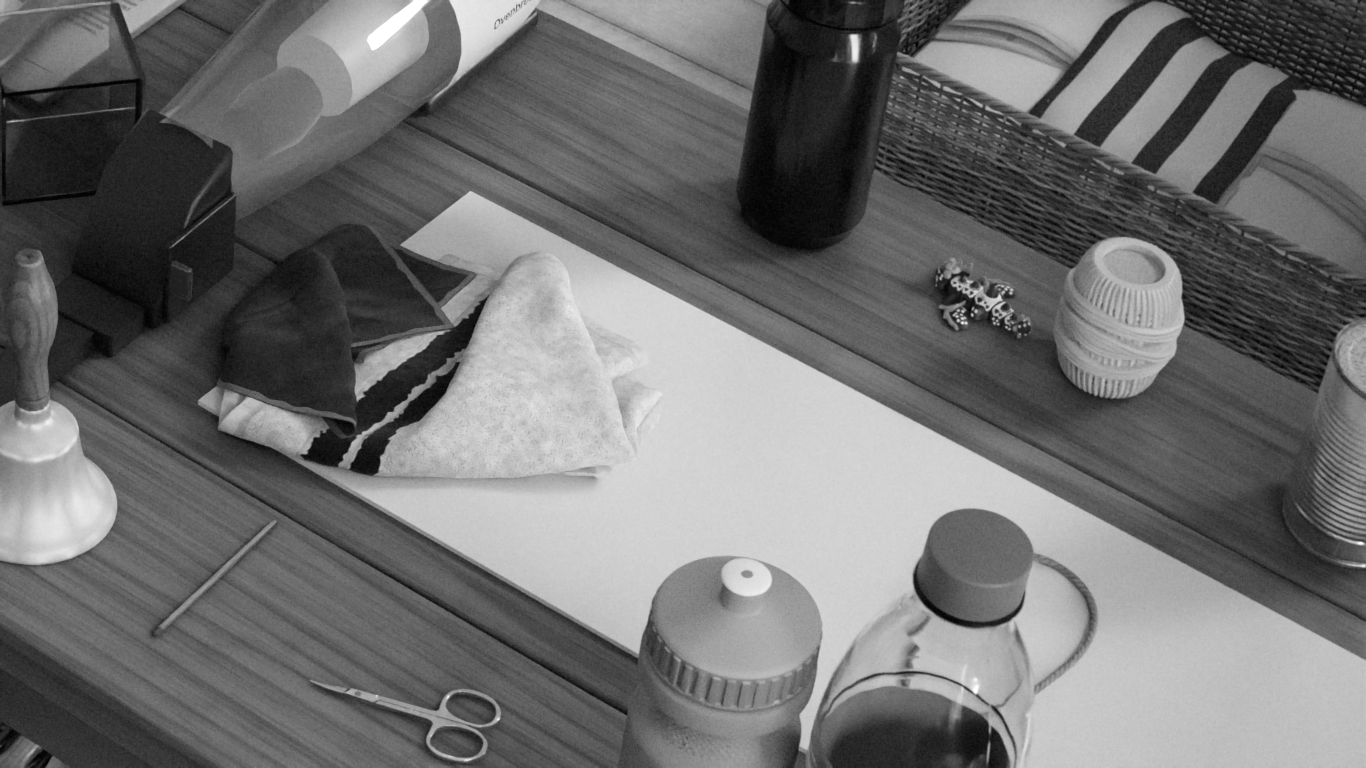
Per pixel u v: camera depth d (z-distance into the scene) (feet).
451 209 5.609
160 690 4.670
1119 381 5.295
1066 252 9.443
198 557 4.896
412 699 4.692
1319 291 8.867
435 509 5.003
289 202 5.610
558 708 4.697
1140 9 10.121
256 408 5.090
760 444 5.176
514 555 4.933
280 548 4.924
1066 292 5.294
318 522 4.976
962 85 9.342
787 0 5.306
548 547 4.952
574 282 5.473
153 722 4.625
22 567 4.851
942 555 3.756
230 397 5.127
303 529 4.961
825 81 5.341
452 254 5.498
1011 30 10.076
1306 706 4.776
